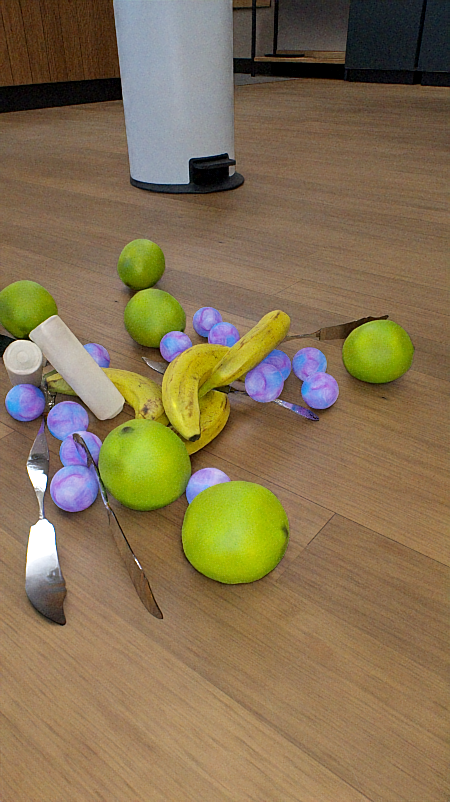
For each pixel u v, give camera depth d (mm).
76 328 727
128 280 803
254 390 524
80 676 334
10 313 660
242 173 1519
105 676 334
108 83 3122
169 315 646
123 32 1223
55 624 364
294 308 777
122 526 436
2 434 536
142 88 1253
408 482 477
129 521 440
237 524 353
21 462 501
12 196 1319
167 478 416
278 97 3298
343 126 2272
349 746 300
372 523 437
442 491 467
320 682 330
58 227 1106
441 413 562
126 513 447
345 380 616
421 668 337
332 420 553
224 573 358
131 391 553
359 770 290
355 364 583
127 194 1328
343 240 1028
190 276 880
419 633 357
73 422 506
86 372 526
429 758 295
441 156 1720
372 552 413
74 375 524
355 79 4301
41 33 2726
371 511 448
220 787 284
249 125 2305
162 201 1271
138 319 644
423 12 3819
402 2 3846
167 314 645
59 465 497
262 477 483
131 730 308
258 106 2898
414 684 329
